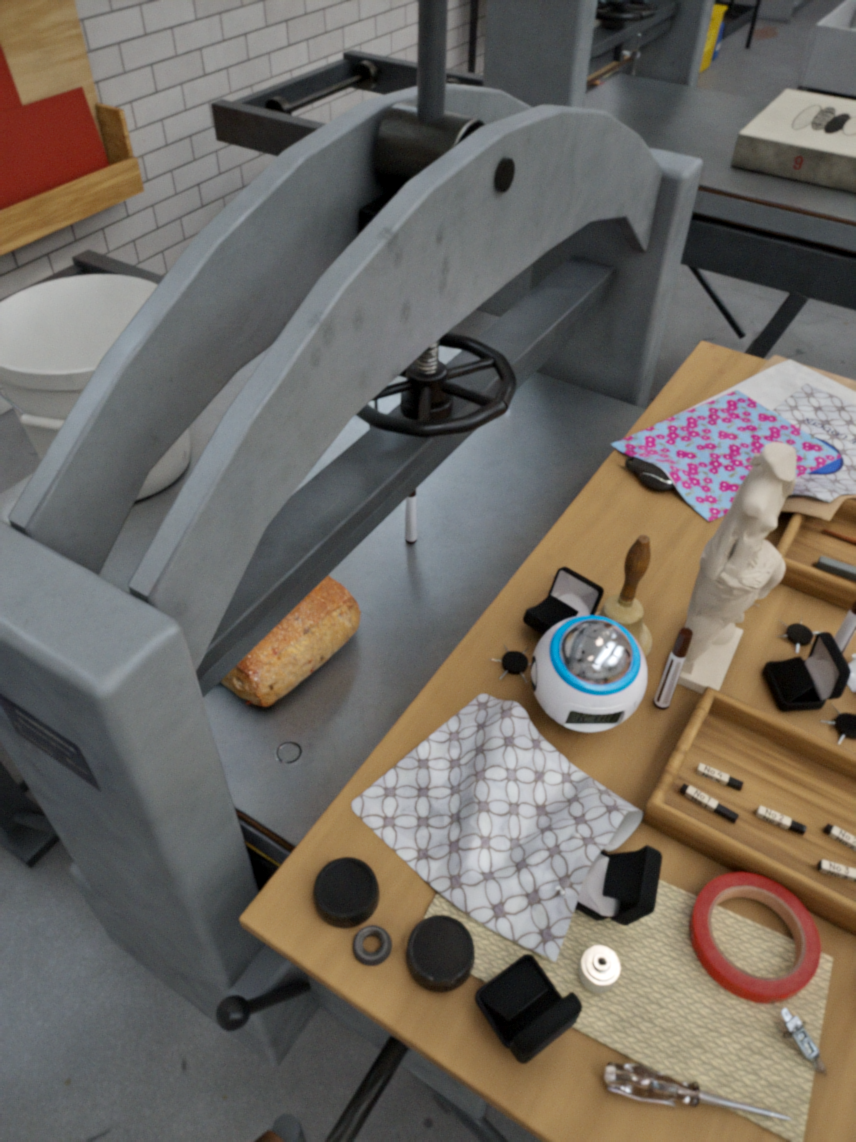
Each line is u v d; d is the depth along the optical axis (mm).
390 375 811
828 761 859
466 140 803
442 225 783
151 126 2905
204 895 831
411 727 902
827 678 916
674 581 1059
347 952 738
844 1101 661
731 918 758
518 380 1251
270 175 786
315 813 932
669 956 735
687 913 761
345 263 705
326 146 815
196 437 1412
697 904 749
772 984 702
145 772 659
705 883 784
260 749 989
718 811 823
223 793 781
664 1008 705
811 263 1982
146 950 1116
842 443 1257
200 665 810
